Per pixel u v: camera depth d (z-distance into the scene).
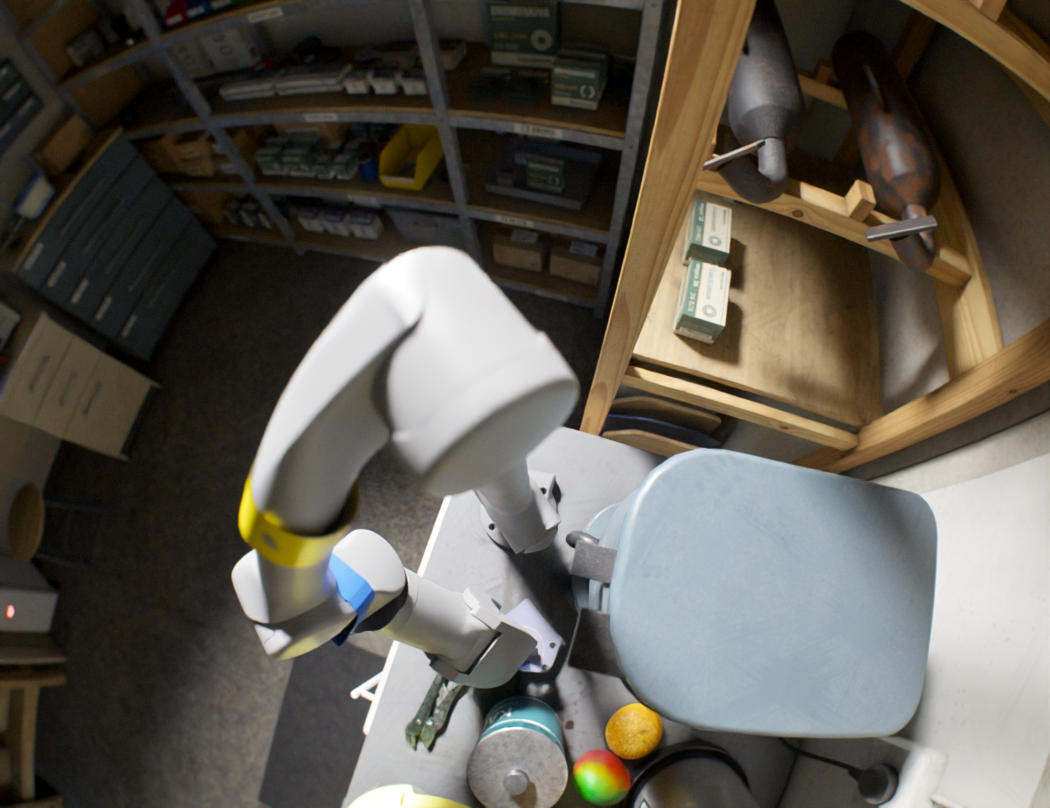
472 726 0.484
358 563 0.300
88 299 1.345
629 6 0.616
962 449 0.351
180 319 1.909
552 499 0.571
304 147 1.412
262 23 1.165
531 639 0.430
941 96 0.393
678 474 0.271
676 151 0.238
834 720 0.202
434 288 0.133
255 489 0.142
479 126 1.011
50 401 1.184
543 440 0.163
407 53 1.053
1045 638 0.164
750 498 0.261
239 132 1.403
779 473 0.265
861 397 0.519
